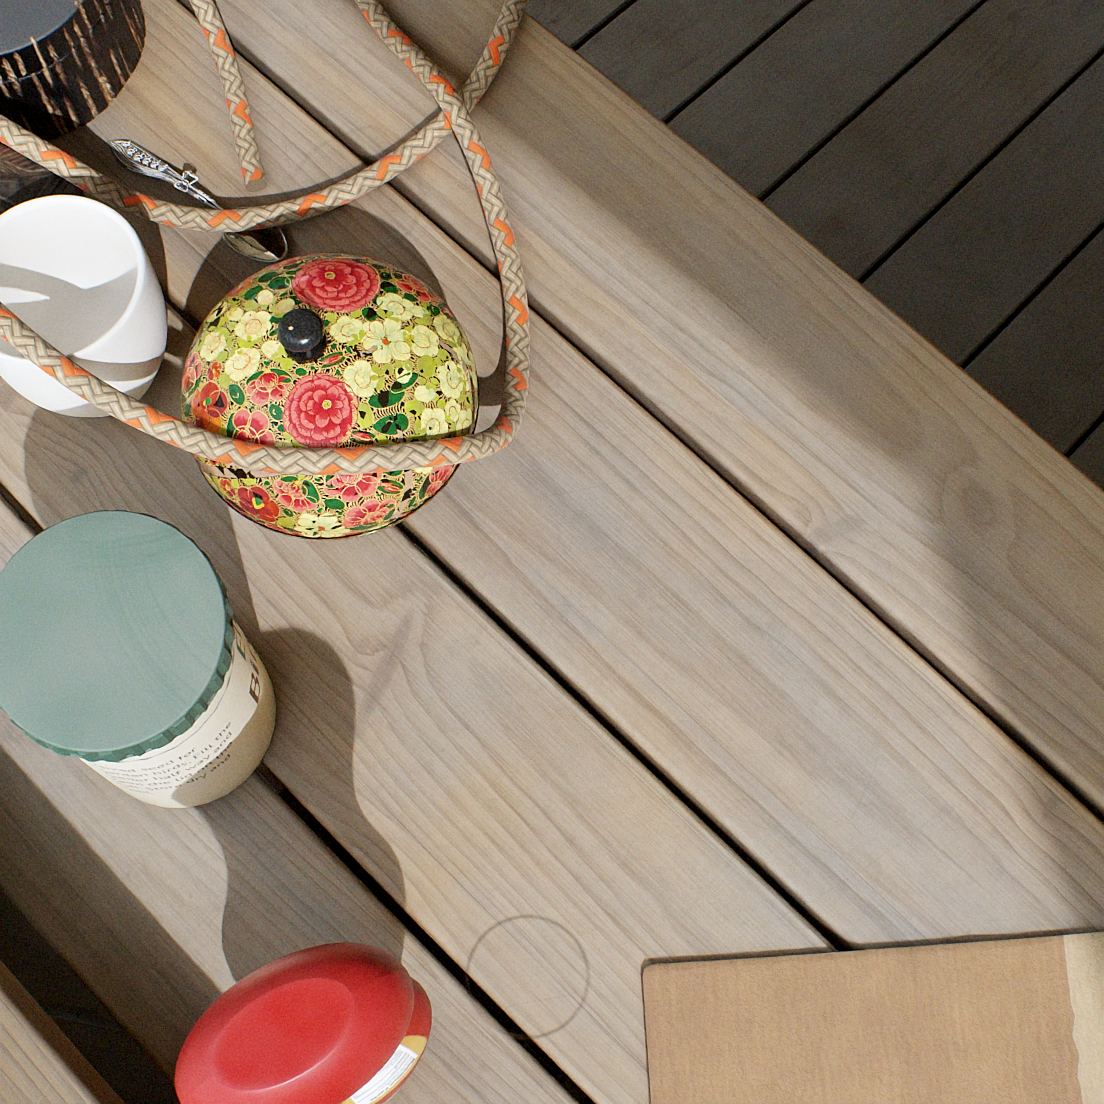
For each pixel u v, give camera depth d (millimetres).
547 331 837
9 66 820
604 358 834
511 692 775
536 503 806
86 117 880
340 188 853
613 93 884
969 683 774
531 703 773
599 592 791
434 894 744
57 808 760
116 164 876
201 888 747
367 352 724
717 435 816
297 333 705
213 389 731
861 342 832
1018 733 770
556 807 756
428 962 734
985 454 810
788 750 764
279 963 569
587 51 1916
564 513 804
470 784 761
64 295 824
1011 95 1888
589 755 764
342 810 758
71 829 757
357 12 905
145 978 734
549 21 1931
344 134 884
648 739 767
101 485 813
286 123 882
